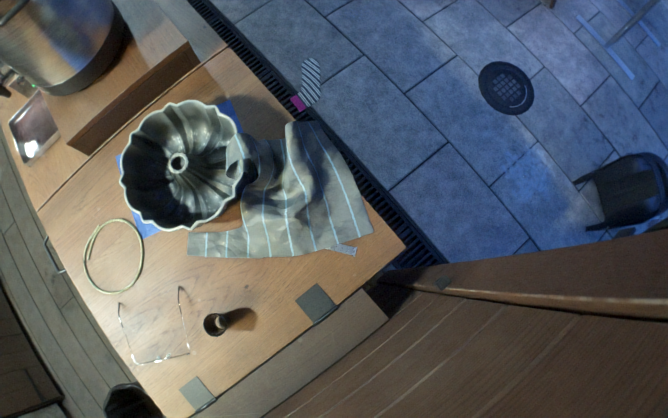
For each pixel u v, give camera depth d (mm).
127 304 773
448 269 733
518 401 214
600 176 1547
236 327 767
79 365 1643
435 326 510
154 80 795
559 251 357
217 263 788
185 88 853
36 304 1691
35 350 1648
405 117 1840
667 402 113
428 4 1955
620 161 1547
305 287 780
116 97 747
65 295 1701
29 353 1554
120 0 792
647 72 1909
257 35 1922
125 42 769
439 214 1765
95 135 789
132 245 794
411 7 1950
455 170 1798
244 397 742
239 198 810
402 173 1795
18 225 1761
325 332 765
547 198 1774
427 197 1778
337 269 786
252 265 788
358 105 1851
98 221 803
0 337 1420
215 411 736
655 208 1296
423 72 1881
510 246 1738
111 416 1254
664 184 1323
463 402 267
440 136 1825
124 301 774
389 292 1146
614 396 147
